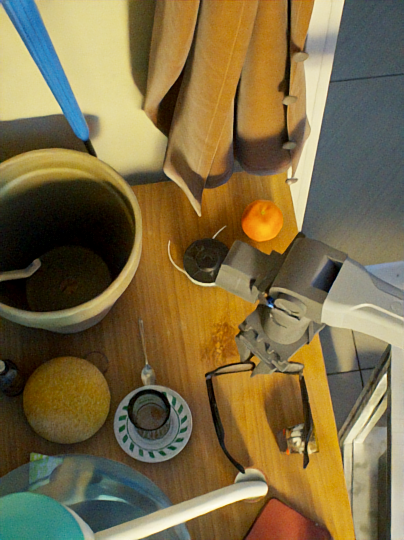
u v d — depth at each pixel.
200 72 0.986
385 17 2.505
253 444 1.325
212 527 1.282
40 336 1.390
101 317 1.350
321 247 1.015
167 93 1.202
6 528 0.718
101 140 1.392
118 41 1.174
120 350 1.381
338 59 2.453
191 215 1.462
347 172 2.323
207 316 1.399
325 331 2.167
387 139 2.358
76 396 1.283
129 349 1.381
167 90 1.081
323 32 1.197
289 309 1.029
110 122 1.350
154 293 1.414
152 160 1.470
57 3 1.086
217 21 0.909
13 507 0.727
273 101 1.046
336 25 1.193
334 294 0.992
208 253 1.416
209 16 0.909
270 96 1.036
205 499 0.792
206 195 1.475
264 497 1.297
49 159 1.276
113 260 1.392
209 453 1.321
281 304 1.027
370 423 1.759
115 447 1.326
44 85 1.239
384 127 2.372
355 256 2.237
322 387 1.355
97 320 1.348
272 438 1.328
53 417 1.281
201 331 1.390
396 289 0.992
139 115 1.343
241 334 1.177
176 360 1.374
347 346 2.153
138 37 1.172
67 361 1.314
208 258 1.417
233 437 1.330
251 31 0.917
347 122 2.378
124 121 1.352
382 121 2.378
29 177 1.297
